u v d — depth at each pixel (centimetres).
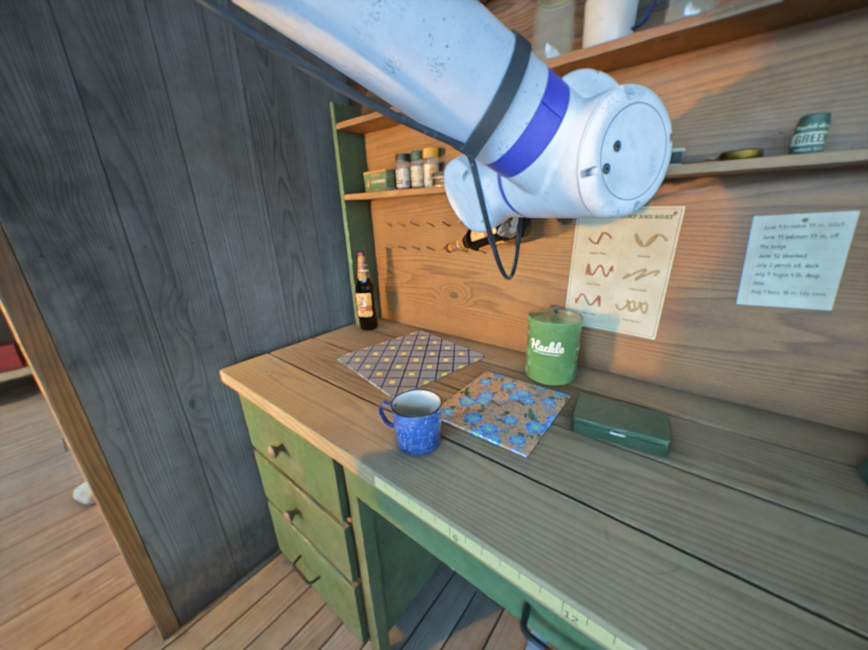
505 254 90.8
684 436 59.3
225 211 91.1
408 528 56.1
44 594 112.0
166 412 88.6
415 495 49.2
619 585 36.6
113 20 69.1
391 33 21.0
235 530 109.5
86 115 68.8
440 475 52.7
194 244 86.9
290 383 83.3
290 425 70.9
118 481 83.2
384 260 121.3
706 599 35.0
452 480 51.7
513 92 23.9
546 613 41.1
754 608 34.1
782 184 55.8
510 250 89.6
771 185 56.6
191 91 80.9
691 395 71.6
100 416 78.4
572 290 82.2
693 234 64.8
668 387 74.9
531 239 85.1
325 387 80.7
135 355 81.5
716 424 62.1
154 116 76.6
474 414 67.3
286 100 98.3
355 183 111.7
